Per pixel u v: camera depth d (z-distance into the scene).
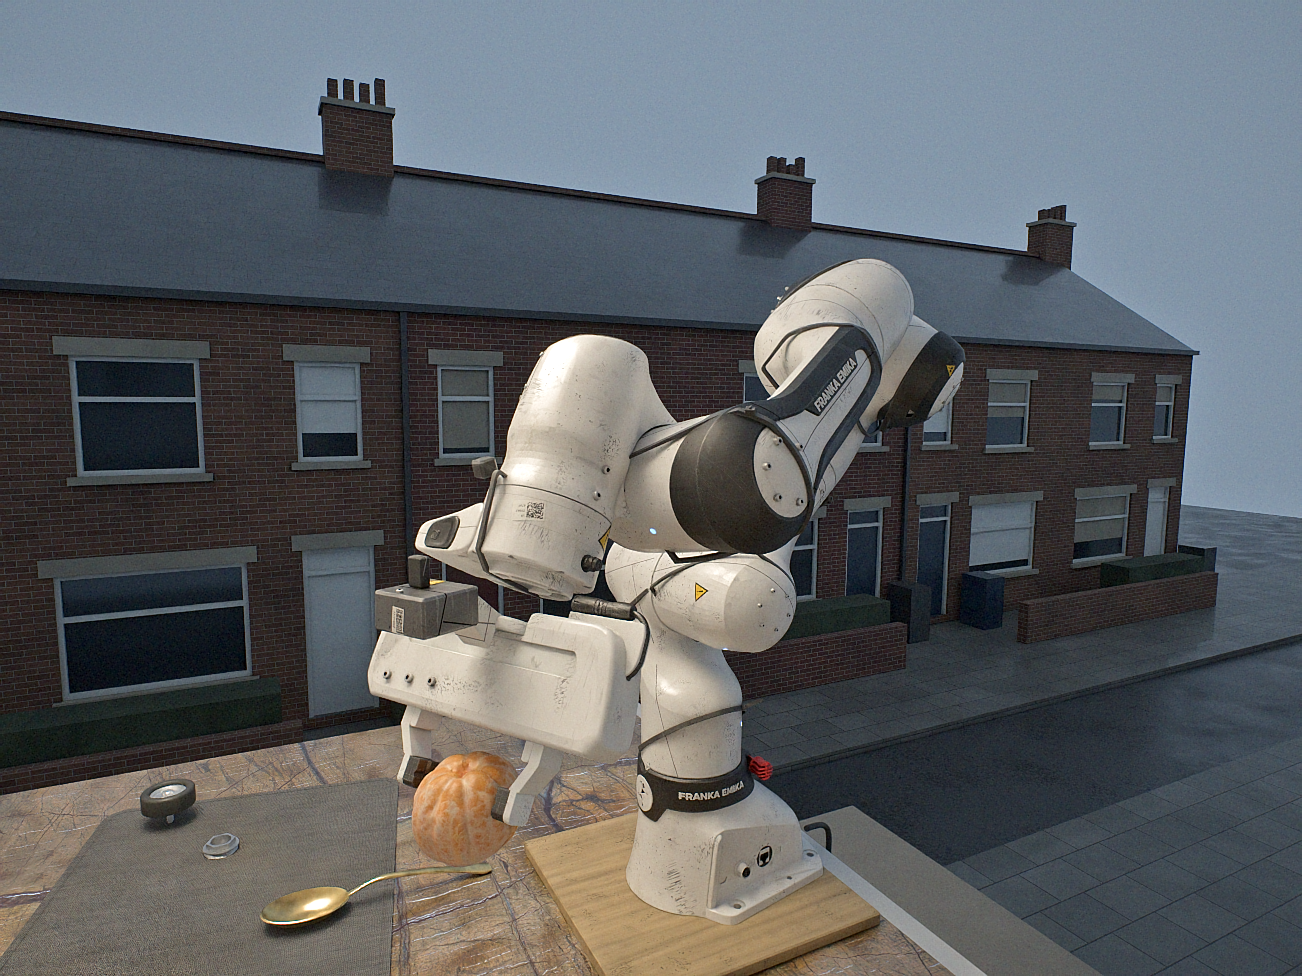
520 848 0.945
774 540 0.505
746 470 0.480
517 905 0.838
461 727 1.293
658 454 0.531
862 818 2.488
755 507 0.483
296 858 0.915
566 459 0.504
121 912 0.817
